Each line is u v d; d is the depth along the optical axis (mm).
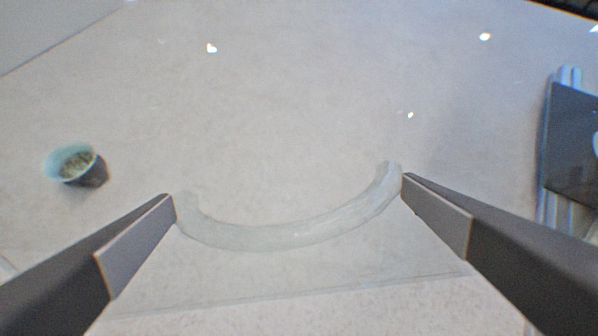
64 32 577
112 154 450
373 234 409
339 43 638
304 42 631
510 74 620
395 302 363
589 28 740
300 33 648
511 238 58
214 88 540
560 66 593
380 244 402
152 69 556
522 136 527
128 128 478
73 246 65
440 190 87
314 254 388
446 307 364
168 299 348
